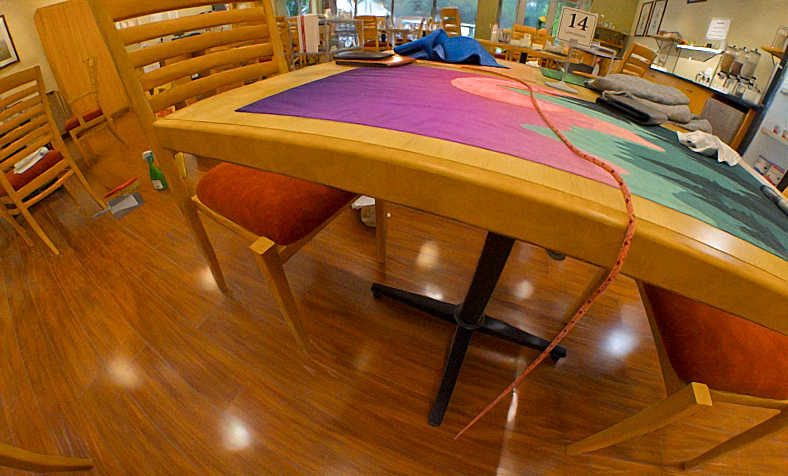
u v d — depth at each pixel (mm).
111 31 353
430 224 1257
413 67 397
